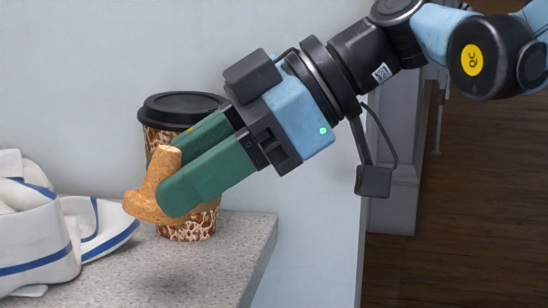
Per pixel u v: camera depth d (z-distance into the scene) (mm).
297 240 1029
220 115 837
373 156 3291
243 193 1023
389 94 3247
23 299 832
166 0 977
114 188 1042
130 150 1027
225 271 894
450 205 3613
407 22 794
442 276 3079
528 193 3752
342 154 996
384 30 802
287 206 1020
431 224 3447
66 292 846
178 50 990
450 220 3486
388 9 804
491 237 3366
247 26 973
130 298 841
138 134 1021
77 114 1024
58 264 844
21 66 1018
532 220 3514
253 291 908
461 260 3190
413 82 3225
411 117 3259
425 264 3153
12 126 1038
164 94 955
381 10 808
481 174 3920
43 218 817
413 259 3183
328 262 1031
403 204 3320
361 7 952
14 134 1041
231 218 1004
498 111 4712
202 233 951
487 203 3644
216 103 947
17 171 965
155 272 887
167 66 996
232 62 985
